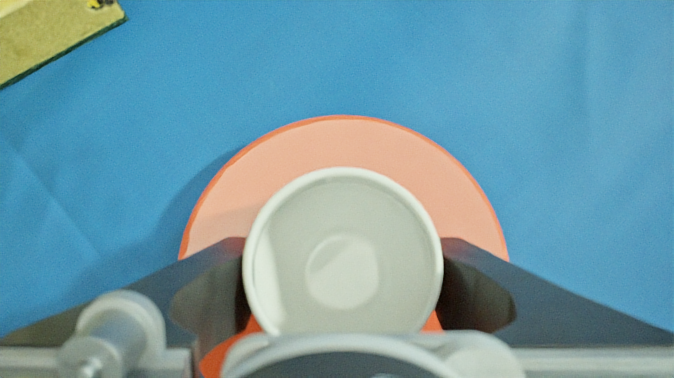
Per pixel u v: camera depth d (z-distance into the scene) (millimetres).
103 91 253
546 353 112
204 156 247
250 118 250
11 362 109
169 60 256
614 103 252
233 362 92
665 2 262
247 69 255
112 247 238
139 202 242
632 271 236
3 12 216
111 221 240
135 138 248
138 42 258
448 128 249
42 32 236
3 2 217
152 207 242
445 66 255
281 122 250
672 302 233
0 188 244
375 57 256
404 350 84
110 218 241
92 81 254
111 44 258
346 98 252
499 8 262
